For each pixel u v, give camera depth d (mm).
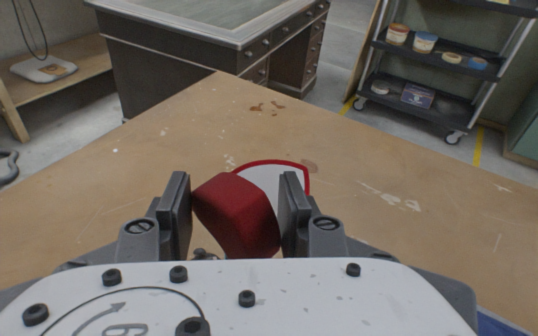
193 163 658
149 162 647
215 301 67
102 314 62
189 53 1407
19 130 1789
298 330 60
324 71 2933
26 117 2017
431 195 659
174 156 668
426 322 65
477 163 2136
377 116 2447
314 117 830
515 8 1689
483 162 2151
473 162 2140
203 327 56
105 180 600
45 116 2044
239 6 1587
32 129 1938
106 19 1496
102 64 2141
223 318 62
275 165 184
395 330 62
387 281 77
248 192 134
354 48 3428
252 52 1438
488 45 2228
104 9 1432
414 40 2120
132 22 1442
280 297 69
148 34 1442
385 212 611
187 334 54
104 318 62
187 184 142
